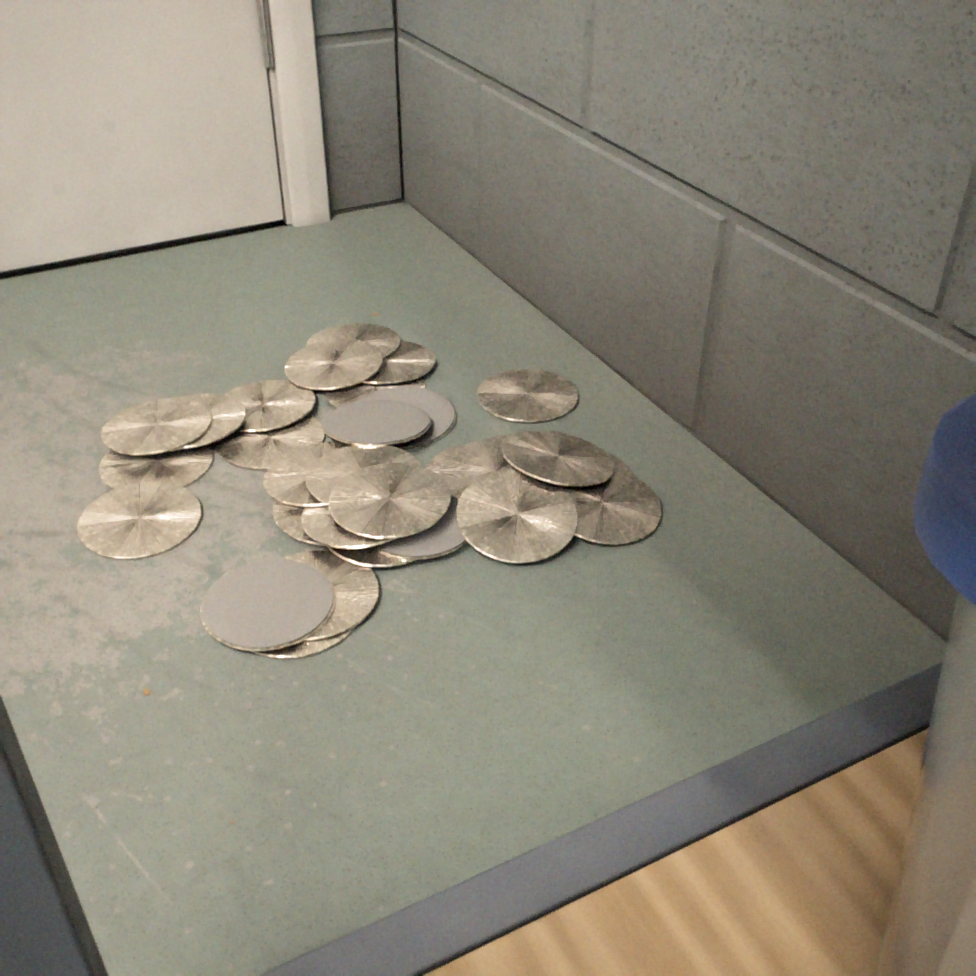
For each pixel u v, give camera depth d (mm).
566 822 668
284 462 962
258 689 758
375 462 944
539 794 685
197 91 1288
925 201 699
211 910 619
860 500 833
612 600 834
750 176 843
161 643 794
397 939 444
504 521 887
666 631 806
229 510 925
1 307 1235
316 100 1345
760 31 790
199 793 685
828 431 844
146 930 609
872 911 443
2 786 274
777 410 892
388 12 1343
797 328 843
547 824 667
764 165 825
